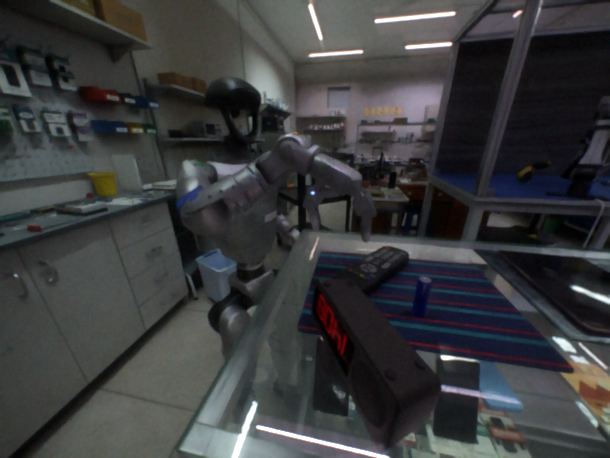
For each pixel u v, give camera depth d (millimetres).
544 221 3030
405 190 2325
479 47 1584
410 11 3414
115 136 1568
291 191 2410
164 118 1959
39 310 890
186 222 366
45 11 1103
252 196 379
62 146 1269
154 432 977
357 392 230
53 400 953
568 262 482
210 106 556
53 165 1236
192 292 1881
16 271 821
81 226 992
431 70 5292
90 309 1069
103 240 1105
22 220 1007
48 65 1189
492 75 1623
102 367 1140
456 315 350
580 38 1465
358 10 3397
